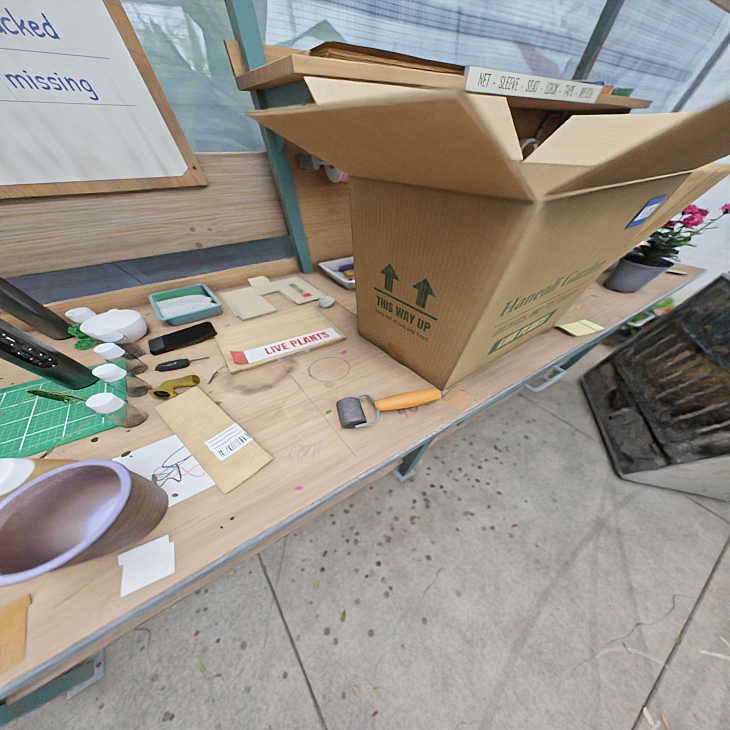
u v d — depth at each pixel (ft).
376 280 1.363
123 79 1.464
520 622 2.594
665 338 3.557
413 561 2.964
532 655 2.429
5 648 0.760
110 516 0.768
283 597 2.731
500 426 4.342
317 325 1.995
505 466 3.817
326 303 2.226
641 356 3.882
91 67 1.387
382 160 0.729
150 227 2.030
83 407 1.424
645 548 3.061
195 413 1.390
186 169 1.868
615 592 2.765
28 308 1.671
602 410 4.218
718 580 2.842
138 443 1.267
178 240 2.187
